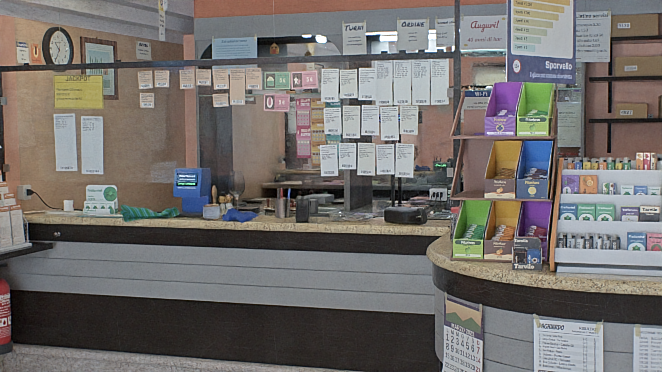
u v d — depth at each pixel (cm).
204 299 430.8
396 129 399.2
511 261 294.2
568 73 242.6
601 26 538.9
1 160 463.6
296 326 418.6
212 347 433.0
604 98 570.6
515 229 314.7
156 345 442.5
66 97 450.5
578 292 266.0
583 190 298.4
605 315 263.3
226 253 425.3
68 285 454.0
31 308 463.7
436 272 319.9
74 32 527.2
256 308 424.2
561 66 240.0
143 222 434.2
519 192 292.0
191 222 426.6
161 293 437.8
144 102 437.1
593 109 573.2
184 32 639.2
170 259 434.8
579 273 272.7
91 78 445.2
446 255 310.9
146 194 610.2
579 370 268.2
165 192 635.8
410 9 574.0
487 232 302.4
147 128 610.3
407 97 397.4
